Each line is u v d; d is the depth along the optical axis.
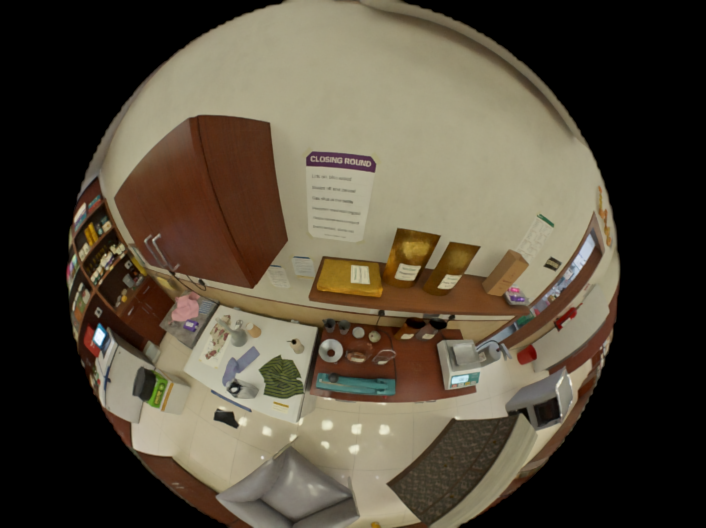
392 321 0.932
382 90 0.209
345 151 0.336
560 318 0.698
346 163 0.358
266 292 0.876
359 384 0.556
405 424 1.045
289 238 0.567
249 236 0.334
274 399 0.648
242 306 1.100
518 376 1.121
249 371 0.741
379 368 0.770
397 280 0.476
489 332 0.985
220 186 0.211
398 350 0.850
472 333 1.002
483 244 0.455
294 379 0.728
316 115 0.270
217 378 0.661
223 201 0.229
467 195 0.353
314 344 0.947
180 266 0.365
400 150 0.313
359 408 1.193
